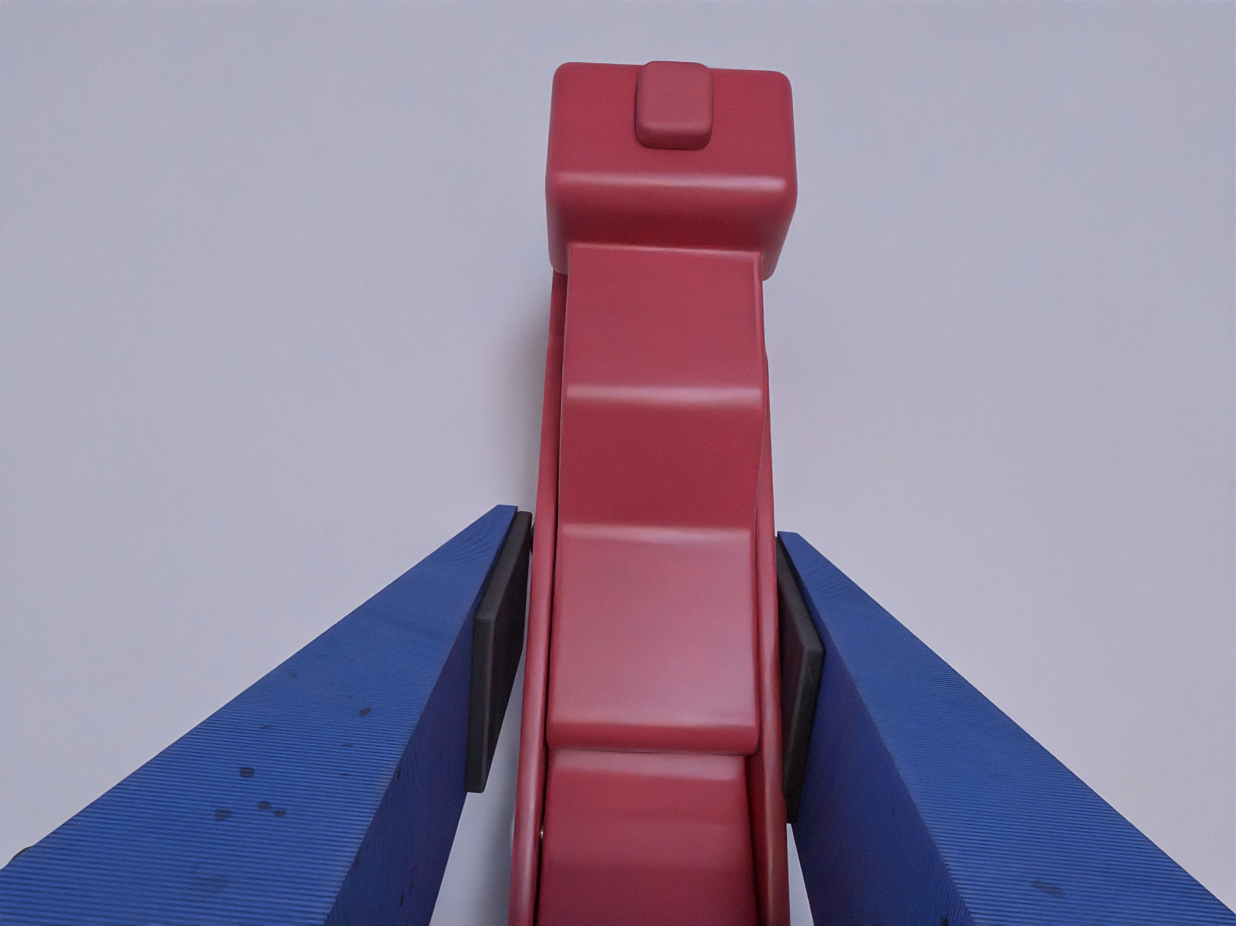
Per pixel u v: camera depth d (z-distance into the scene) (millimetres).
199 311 149
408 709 65
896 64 173
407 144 163
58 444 139
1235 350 151
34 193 157
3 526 134
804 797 88
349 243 154
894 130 167
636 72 99
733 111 97
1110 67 175
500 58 171
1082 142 167
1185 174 165
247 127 164
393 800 58
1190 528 138
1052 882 52
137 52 170
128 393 142
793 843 120
